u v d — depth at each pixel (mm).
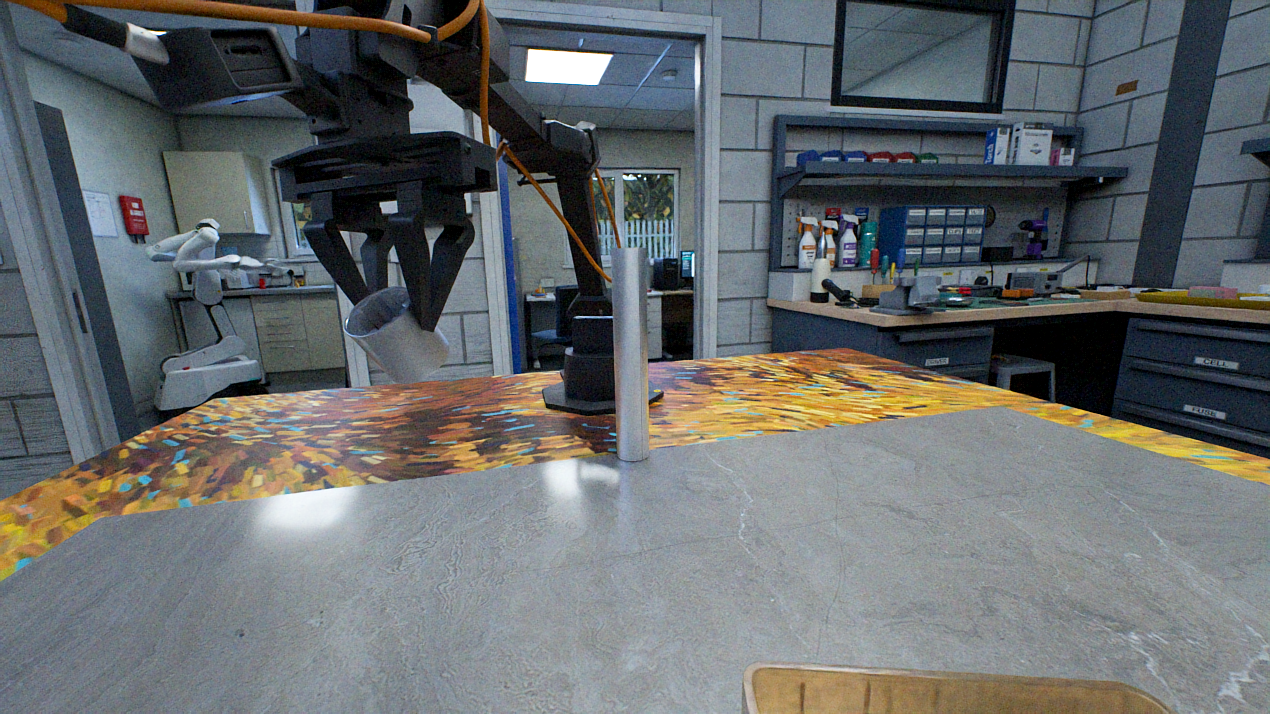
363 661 287
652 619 314
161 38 186
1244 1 1898
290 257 4714
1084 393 2529
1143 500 442
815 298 1985
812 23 2065
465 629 310
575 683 268
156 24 2671
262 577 367
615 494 480
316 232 292
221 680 277
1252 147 1735
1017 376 2730
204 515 461
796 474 512
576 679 271
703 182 2092
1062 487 469
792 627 304
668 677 270
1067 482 479
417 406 792
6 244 1588
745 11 1991
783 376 918
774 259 2189
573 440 627
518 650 292
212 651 298
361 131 265
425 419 726
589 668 278
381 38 255
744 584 344
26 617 331
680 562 371
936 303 1483
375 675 277
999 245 2463
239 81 201
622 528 419
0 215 1571
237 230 4244
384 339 286
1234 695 251
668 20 1916
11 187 1554
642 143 5206
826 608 319
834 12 2078
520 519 438
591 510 451
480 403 799
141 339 3676
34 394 1688
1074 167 2208
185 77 193
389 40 261
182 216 4132
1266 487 459
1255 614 304
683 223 5485
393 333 286
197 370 3436
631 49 3164
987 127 2317
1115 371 2392
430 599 338
